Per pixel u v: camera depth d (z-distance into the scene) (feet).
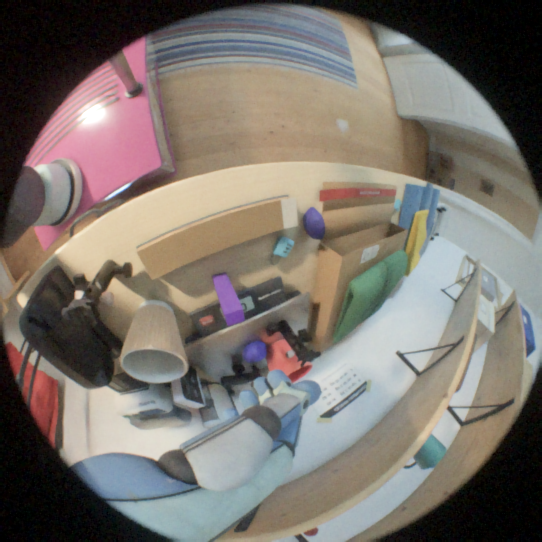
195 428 1.204
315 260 1.189
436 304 2.122
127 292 0.647
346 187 0.931
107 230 0.455
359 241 1.325
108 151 0.583
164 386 0.995
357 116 2.941
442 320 1.842
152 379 0.597
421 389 0.929
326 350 1.915
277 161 3.130
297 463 0.920
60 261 0.331
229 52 0.949
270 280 1.032
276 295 1.075
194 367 1.222
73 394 0.933
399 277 1.287
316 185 0.842
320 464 0.879
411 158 4.910
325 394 1.480
